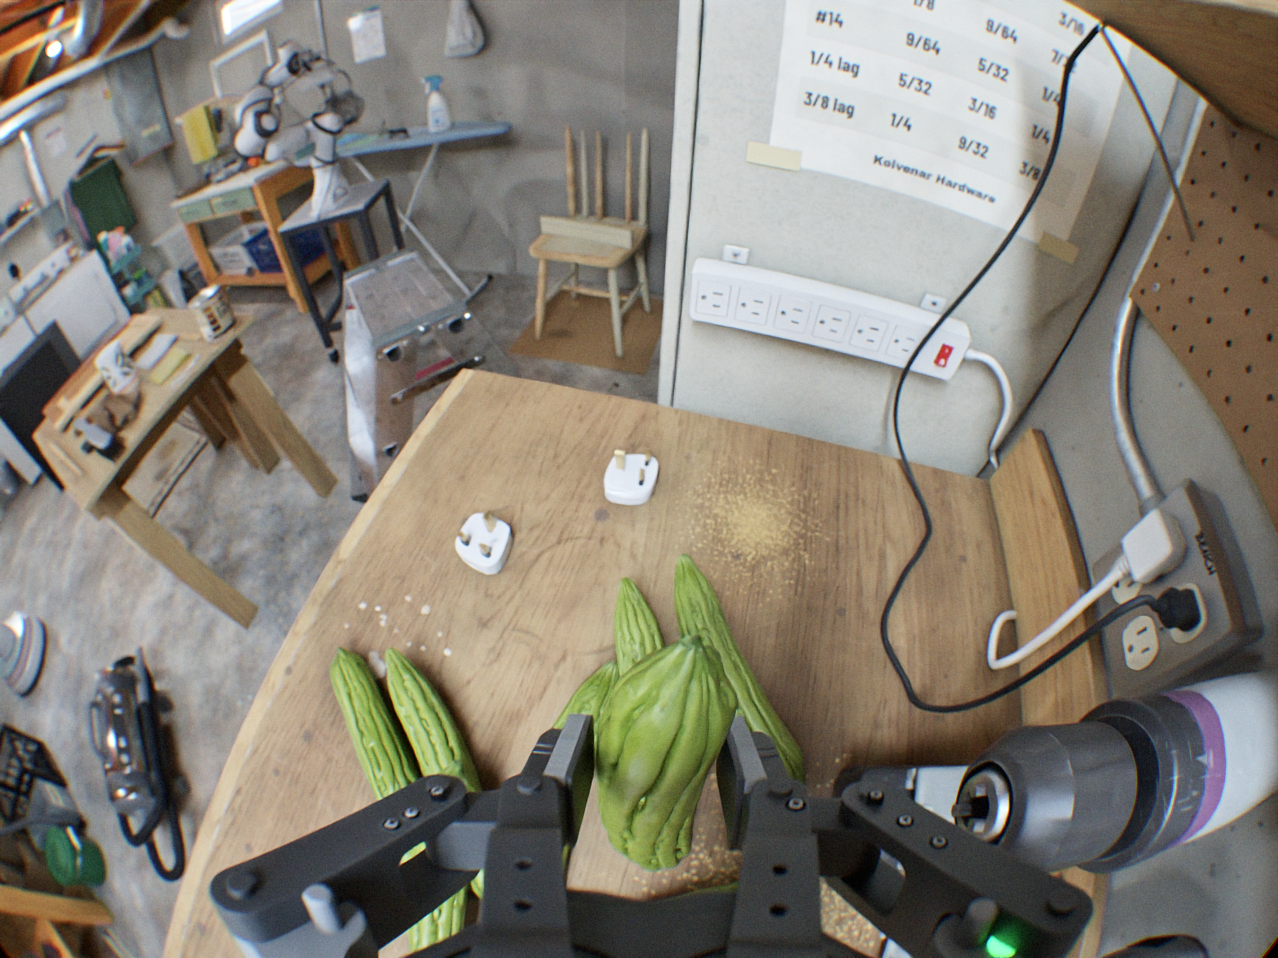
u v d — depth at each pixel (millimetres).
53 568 1072
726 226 381
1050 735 74
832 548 391
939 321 340
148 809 554
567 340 2065
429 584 361
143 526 812
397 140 1609
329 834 53
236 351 1097
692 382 524
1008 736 86
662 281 2306
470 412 493
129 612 1060
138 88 1432
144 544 811
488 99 1751
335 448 1637
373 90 1754
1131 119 167
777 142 313
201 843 179
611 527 404
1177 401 189
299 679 294
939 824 57
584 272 2381
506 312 2228
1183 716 58
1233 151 83
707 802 259
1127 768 57
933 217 312
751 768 91
